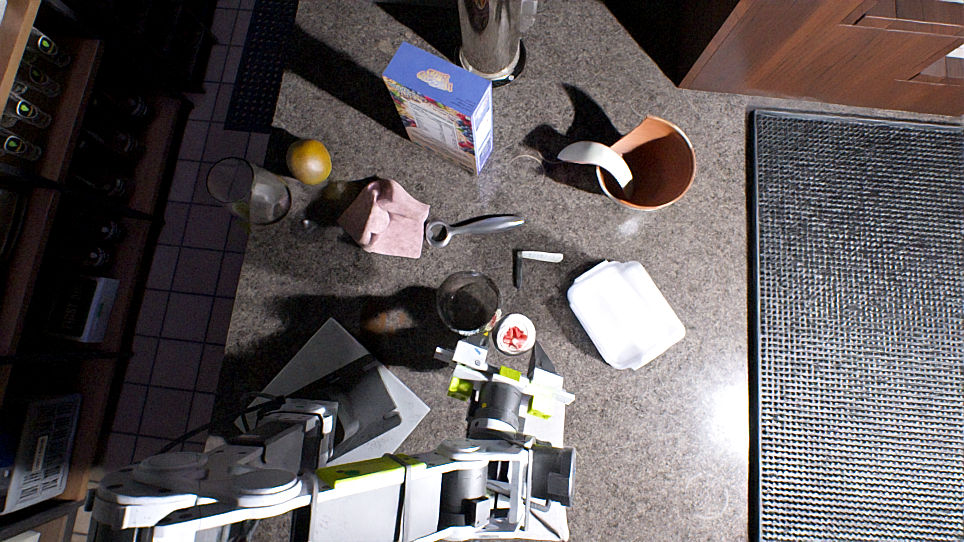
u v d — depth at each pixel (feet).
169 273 5.804
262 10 6.460
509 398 1.681
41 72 4.384
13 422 5.006
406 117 2.127
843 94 2.365
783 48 2.075
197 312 5.707
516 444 1.396
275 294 2.318
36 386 5.248
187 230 5.905
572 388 2.211
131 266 5.494
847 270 2.278
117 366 5.599
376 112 2.493
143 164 5.735
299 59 2.561
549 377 1.828
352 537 0.992
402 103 1.987
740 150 2.420
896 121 2.392
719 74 2.323
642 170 2.355
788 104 2.465
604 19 2.577
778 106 2.463
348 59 2.556
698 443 2.155
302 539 1.012
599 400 2.199
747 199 2.370
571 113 2.474
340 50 2.567
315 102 2.510
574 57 2.535
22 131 4.521
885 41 1.951
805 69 2.203
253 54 6.330
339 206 2.398
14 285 4.231
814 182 2.371
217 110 6.212
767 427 2.123
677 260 2.317
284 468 1.403
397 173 2.427
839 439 2.123
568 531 2.065
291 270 2.339
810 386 2.184
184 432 5.443
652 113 2.467
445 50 2.556
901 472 2.106
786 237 2.287
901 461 2.115
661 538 2.082
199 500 0.900
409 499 1.094
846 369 2.165
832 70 2.186
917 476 2.082
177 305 5.727
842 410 2.131
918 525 2.054
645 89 2.493
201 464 0.985
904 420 2.122
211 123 6.178
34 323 5.385
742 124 2.447
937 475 2.100
